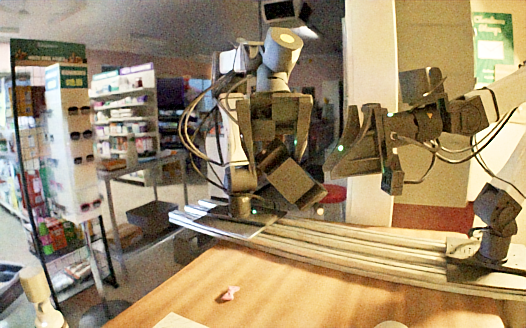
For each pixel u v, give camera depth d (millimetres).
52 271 1947
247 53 531
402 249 583
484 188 478
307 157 6075
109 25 5264
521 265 419
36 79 5361
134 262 2230
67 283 1602
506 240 433
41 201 1487
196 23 5912
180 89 5234
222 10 5156
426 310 419
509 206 421
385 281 521
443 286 461
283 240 665
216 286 533
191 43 7900
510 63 1282
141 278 2003
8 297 1363
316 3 4875
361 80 744
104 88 4821
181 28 6208
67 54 1485
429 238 678
